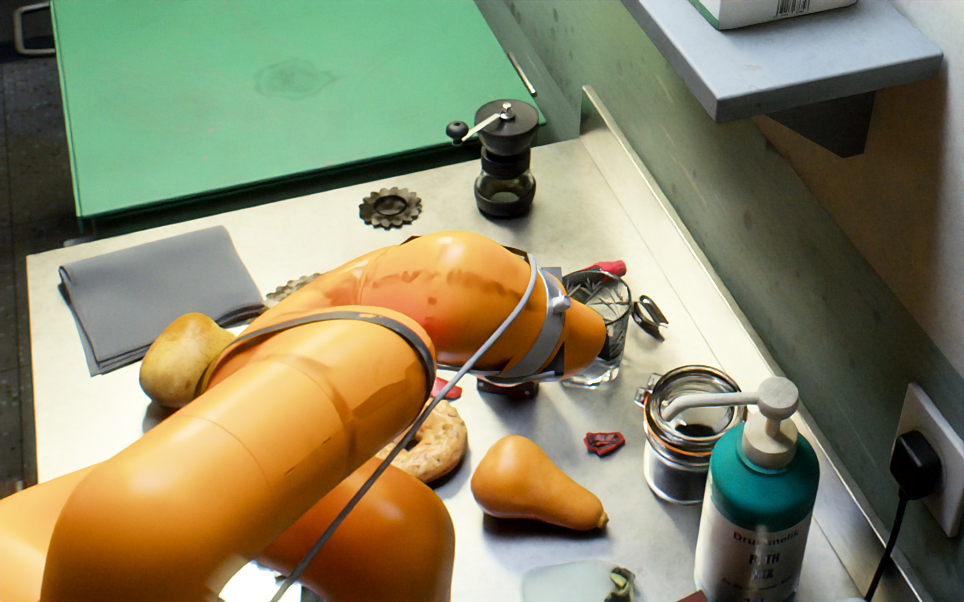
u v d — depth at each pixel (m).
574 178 1.516
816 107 0.943
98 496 0.560
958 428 0.943
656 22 0.865
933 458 0.950
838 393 1.104
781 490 0.979
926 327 0.962
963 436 0.939
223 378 0.688
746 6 0.862
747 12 0.865
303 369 0.647
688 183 1.332
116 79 1.540
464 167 1.508
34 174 2.681
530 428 1.194
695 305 1.327
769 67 0.832
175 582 0.558
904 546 1.042
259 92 1.553
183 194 1.383
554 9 1.642
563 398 1.229
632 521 1.123
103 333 1.221
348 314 0.692
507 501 1.074
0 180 2.654
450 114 1.564
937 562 1.000
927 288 0.952
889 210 0.984
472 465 1.151
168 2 1.696
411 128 1.530
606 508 1.130
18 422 2.167
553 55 1.675
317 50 1.645
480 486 1.077
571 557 1.086
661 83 1.357
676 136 1.342
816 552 1.121
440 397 0.711
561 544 1.095
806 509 0.996
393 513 0.780
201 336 1.165
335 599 0.779
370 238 1.384
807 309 1.132
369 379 0.663
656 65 1.362
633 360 1.282
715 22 0.862
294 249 1.356
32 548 0.628
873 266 1.018
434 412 1.158
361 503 0.783
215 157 1.440
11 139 2.766
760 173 1.175
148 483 0.564
